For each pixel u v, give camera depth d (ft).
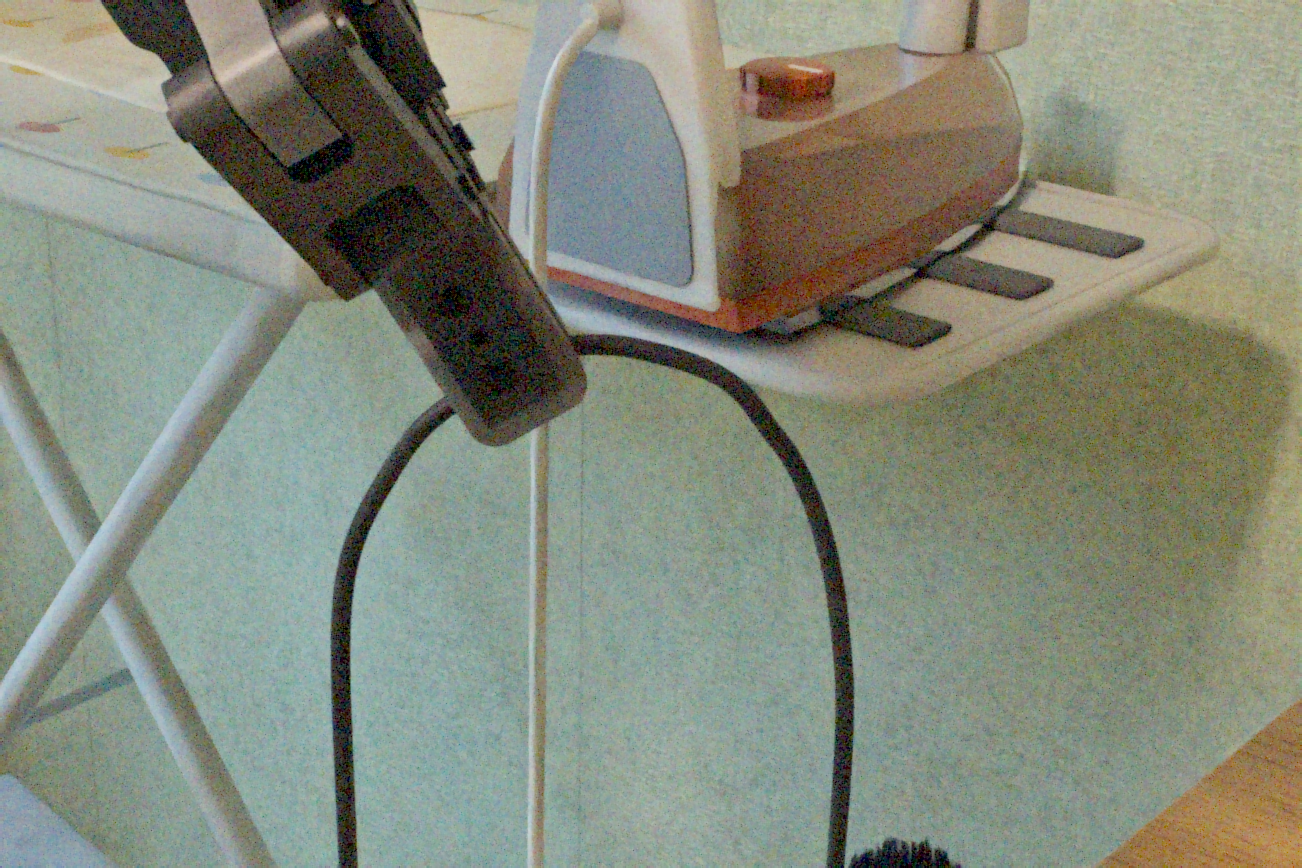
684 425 4.338
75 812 6.225
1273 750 2.610
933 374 2.530
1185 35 3.439
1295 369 3.477
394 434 4.900
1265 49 3.362
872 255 2.735
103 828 6.153
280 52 0.971
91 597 4.070
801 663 4.315
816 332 2.655
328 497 5.110
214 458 5.348
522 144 2.650
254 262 2.828
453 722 5.047
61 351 5.637
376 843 5.362
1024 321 2.686
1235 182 3.454
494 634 4.872
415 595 5.008
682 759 4.602
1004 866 4.131
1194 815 2.476
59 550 5.902
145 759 5.917
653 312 2.709
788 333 2.604
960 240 2.927
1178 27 3.442
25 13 3.864
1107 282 2.833
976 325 2.689
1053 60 3.598
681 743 4.591
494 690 4.924
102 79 3.422
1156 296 3.597
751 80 2.759
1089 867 4.006
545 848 4.963
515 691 4.880
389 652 5.125
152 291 5.321
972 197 2.983
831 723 4.309
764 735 4.433
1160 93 3.493
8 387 4.609
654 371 4.349
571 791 4.853
